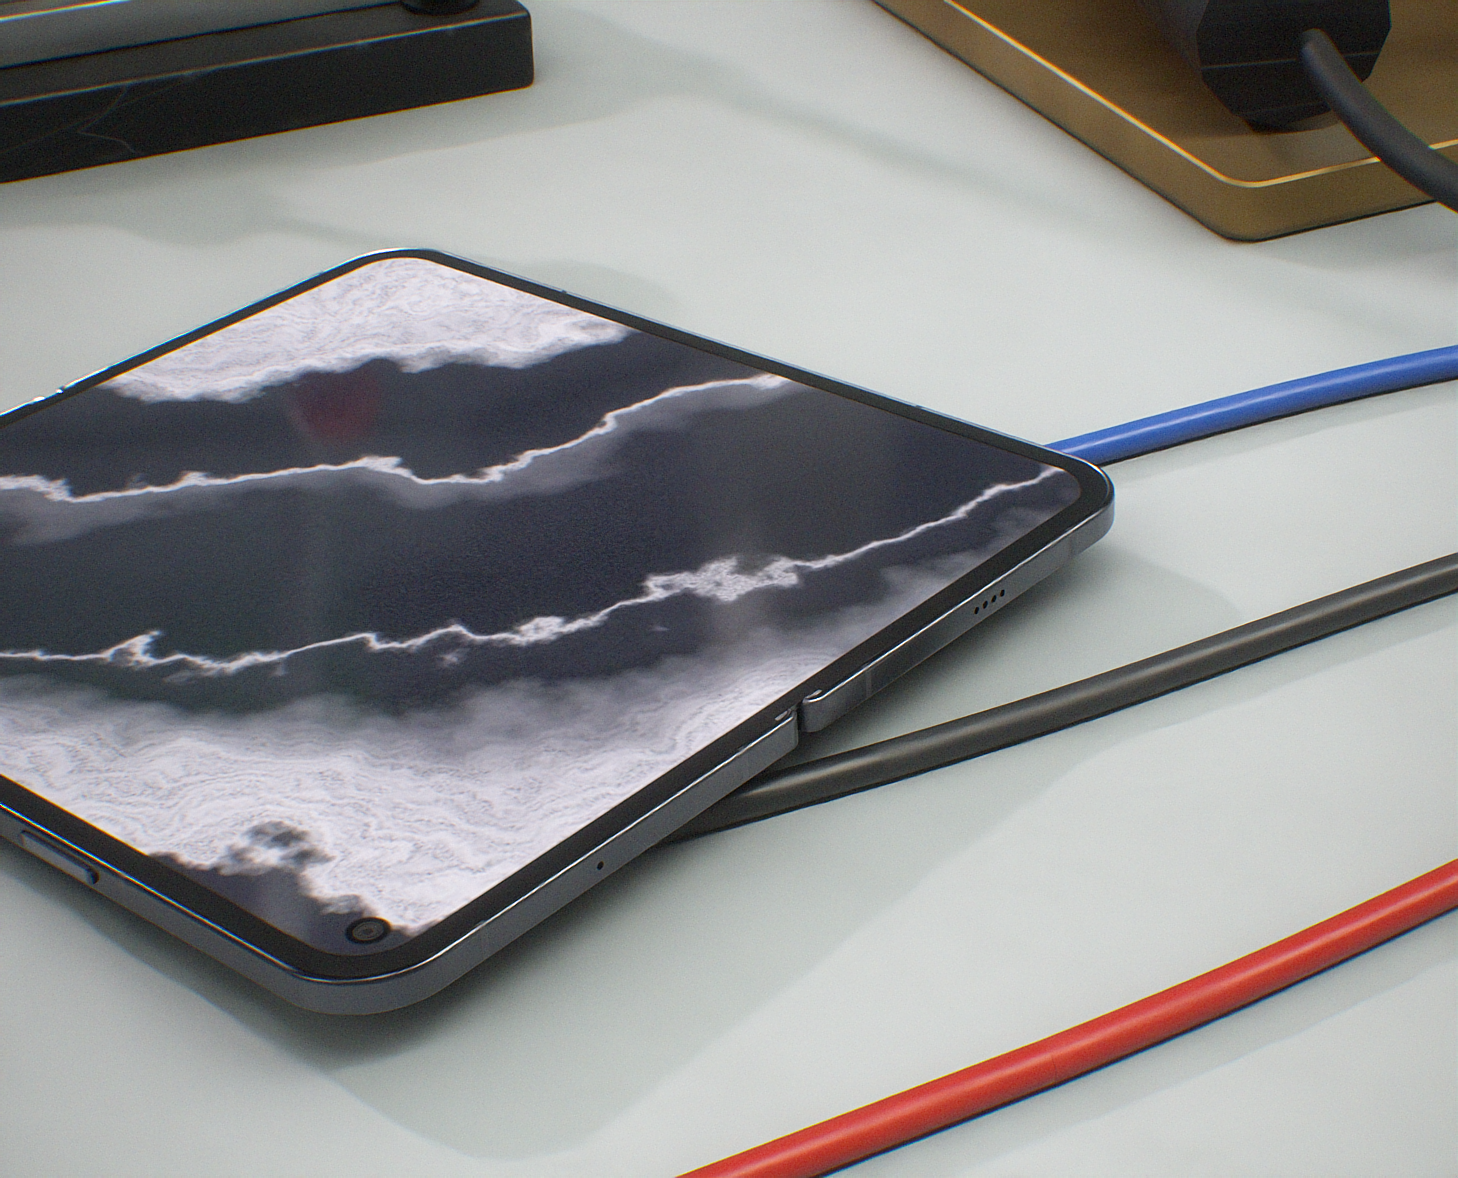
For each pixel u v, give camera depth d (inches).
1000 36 21.62
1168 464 16.91
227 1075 12.36
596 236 19.66
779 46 22.69
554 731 13.69
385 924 12.40
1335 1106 12.17
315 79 21.11
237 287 19.00
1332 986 12.84
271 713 13.96
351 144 21.04
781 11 23.36
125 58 20.82
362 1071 12.38
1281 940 12.84
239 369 17.47
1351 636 15.31
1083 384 17.78
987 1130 12.05
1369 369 17.54
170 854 12.94
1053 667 15.06
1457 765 14.29
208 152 20.93
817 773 13.95
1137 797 14.07
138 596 15.05
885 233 19.69
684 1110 12.16
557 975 12.93
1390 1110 12.15
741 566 15.02
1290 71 20.63
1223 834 13.81
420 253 18.93
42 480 16.29
